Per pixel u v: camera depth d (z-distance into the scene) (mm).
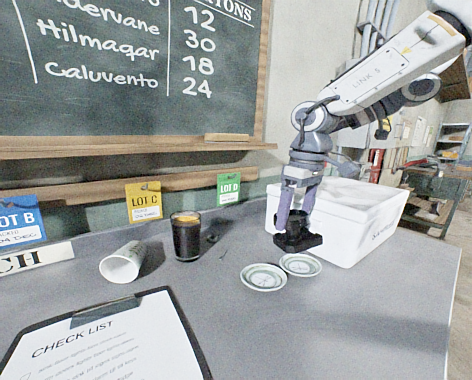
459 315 1188
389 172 1878
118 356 264
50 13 353
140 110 497
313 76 898
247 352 279
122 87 457
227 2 547
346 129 1097
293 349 285
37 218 390
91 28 390
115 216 545
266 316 344
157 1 446
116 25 413
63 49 374
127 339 286
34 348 273
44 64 364
